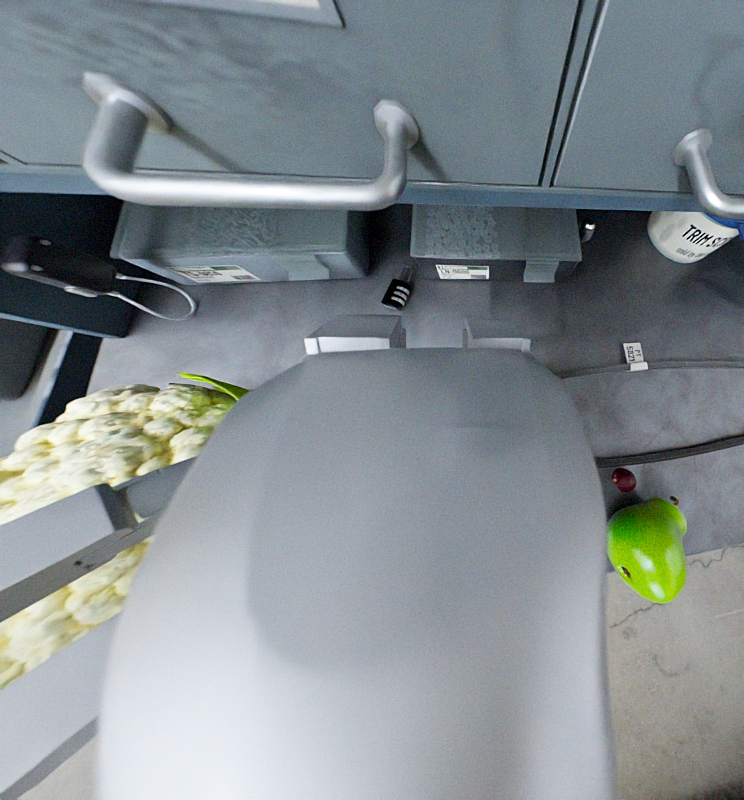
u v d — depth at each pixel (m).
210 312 0.279
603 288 0.358
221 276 0.271
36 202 0.213
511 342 0.109
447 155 0.107
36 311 0.210
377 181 0.083
